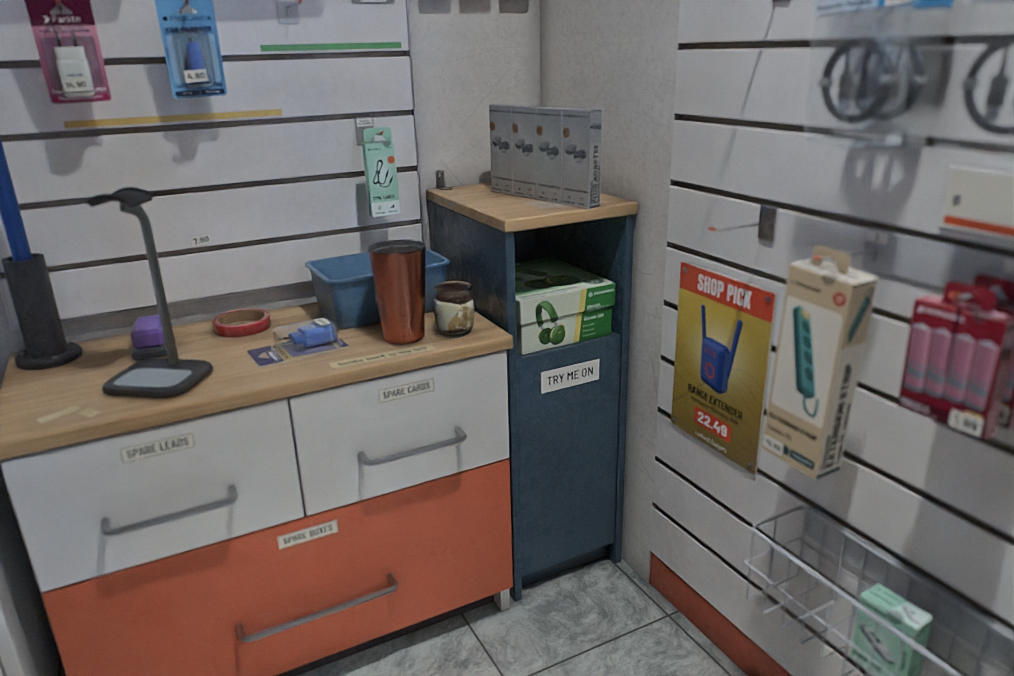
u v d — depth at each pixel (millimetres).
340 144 1311
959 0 740
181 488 1021
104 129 1151
